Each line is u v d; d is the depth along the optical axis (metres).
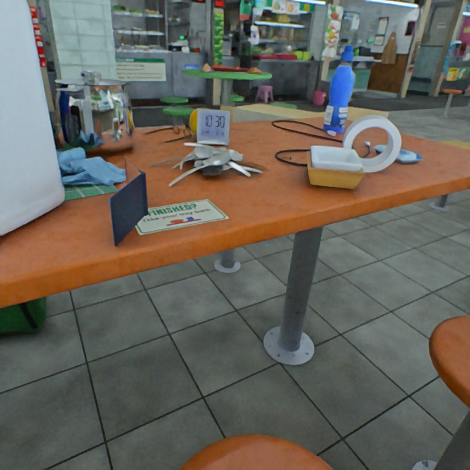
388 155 0.686
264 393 1.096
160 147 0.817
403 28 8.344
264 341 1.282
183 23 6.517
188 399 1.066
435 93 9.323
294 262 1.081
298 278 1.092
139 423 0.992
